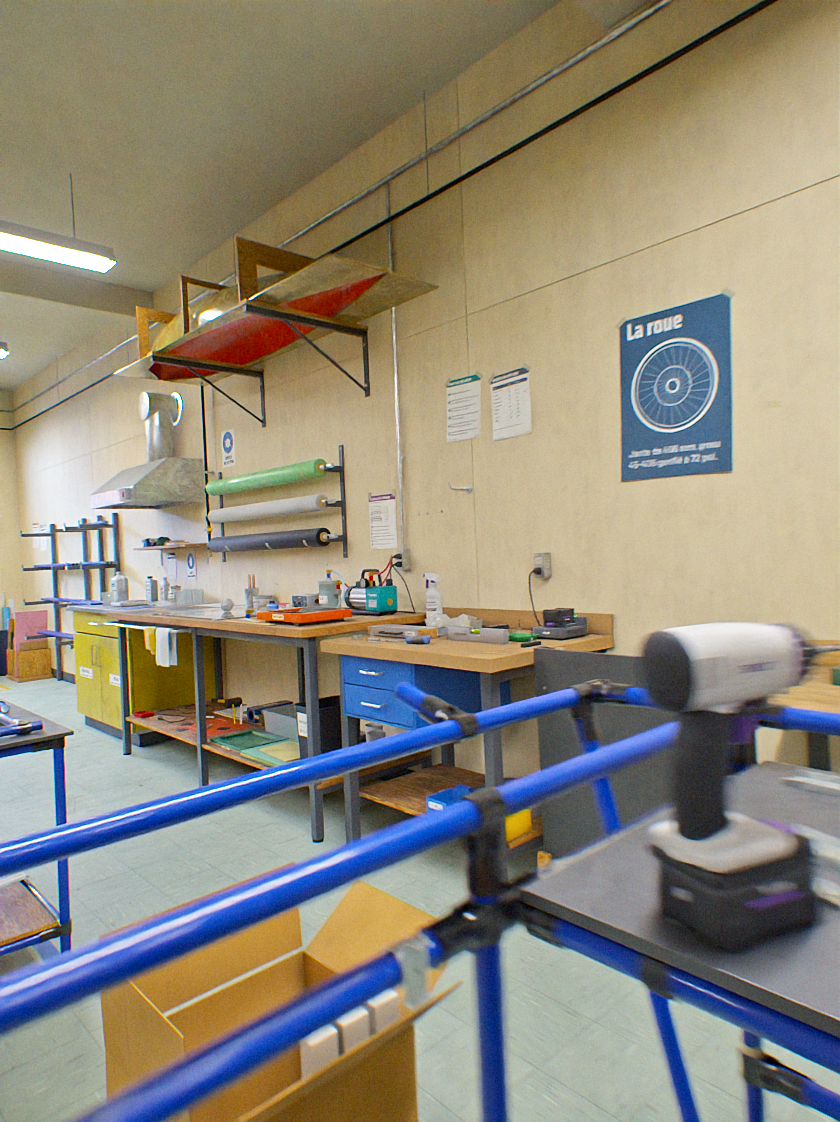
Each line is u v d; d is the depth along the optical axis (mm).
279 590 4564
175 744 4834
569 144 2874
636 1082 1658
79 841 639
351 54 3125
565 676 2318
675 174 2560
